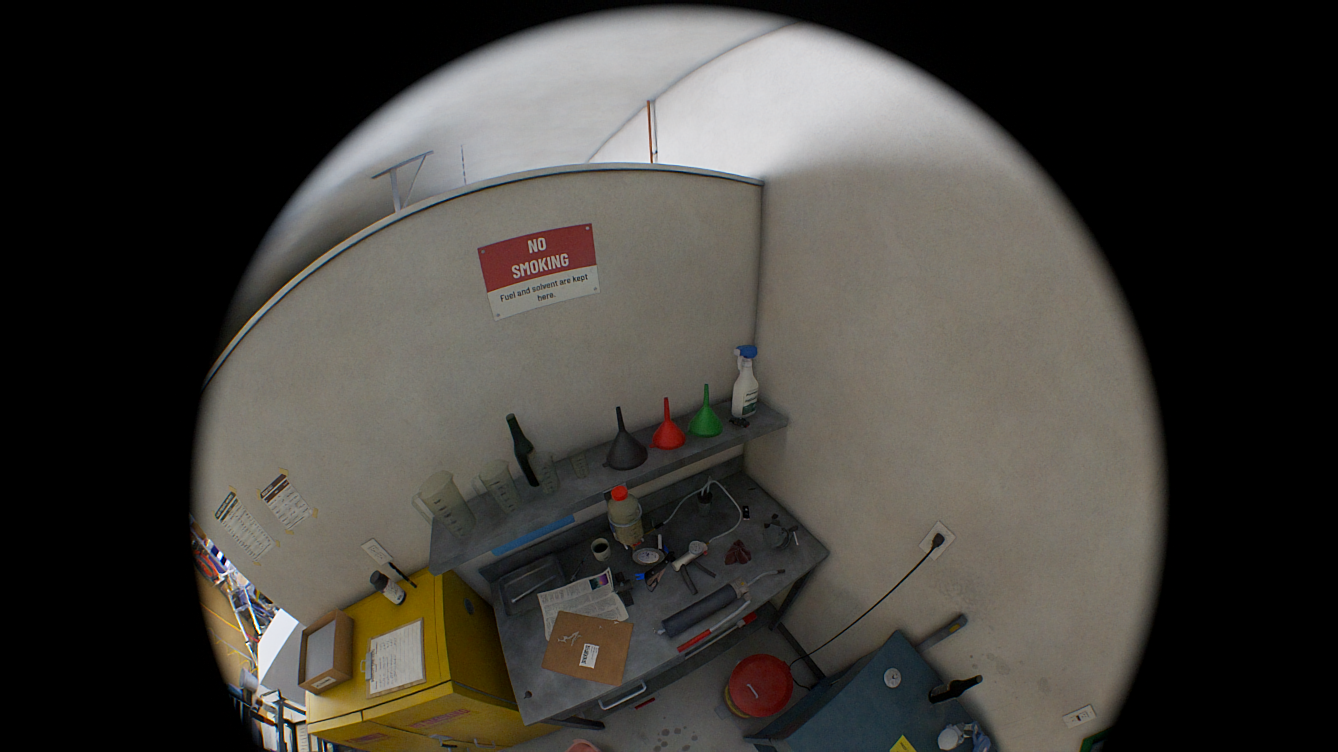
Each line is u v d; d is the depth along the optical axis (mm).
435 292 426
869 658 861
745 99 363
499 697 769
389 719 470
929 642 699
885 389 643
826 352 760
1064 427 245
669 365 901
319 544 504
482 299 504
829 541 1075
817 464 991
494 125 460
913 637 792
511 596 992
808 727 652
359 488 545
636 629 918
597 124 733
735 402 997
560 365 723
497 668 875
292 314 190
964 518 545
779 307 825
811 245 601
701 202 575
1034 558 365
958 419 487
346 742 401
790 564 1063
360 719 404
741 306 876
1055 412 256
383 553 687
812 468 1022
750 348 864
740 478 1399
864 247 482
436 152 449
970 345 388
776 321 866
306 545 466
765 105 348
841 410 807
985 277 278
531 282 541
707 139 582
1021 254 177
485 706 683
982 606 525
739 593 940
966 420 469
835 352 732
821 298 678
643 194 505
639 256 625
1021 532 395
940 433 545
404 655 587
